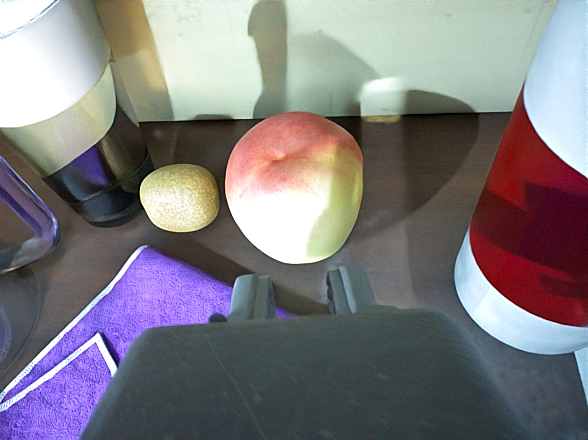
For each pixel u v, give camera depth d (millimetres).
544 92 134
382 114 329
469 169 294
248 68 311
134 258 291
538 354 229
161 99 348
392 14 264
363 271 129
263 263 284
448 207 282
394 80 303
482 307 224
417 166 303
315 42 287
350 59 294
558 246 156
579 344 209
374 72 300
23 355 279
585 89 117
